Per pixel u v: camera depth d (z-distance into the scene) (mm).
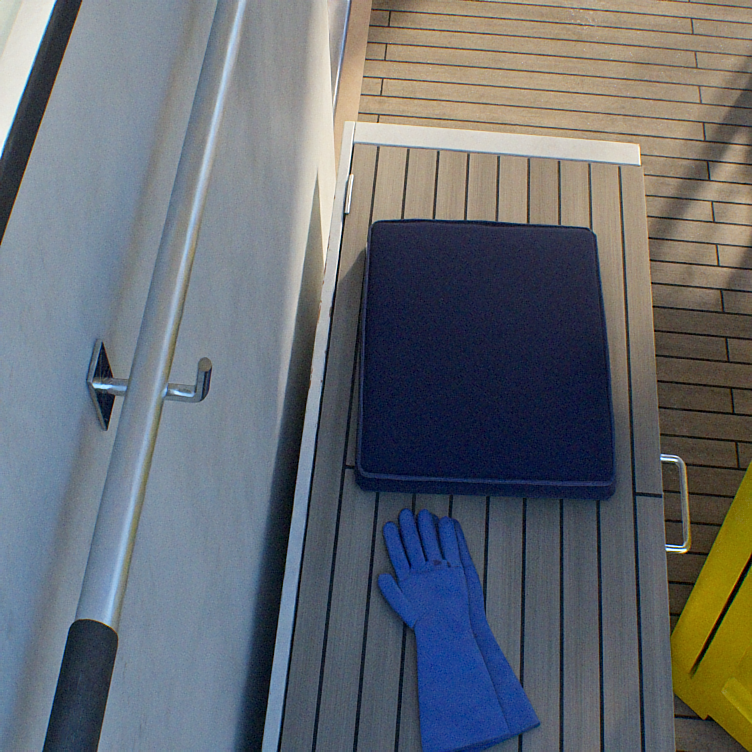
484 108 2510
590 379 1526
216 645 1200
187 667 1060
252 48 1211
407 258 1638
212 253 1072
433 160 1802
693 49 2609
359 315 1643
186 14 914
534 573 1427
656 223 2330
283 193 1492
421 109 2510
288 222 1553
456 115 2499
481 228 1671
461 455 1466
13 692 612
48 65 600
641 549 1442
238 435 1264
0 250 563
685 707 1796
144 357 712
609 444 1478
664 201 2361
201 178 797
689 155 2430
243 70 1169
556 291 1603
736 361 2147
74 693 595
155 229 861
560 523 1464
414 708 1338
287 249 1558
